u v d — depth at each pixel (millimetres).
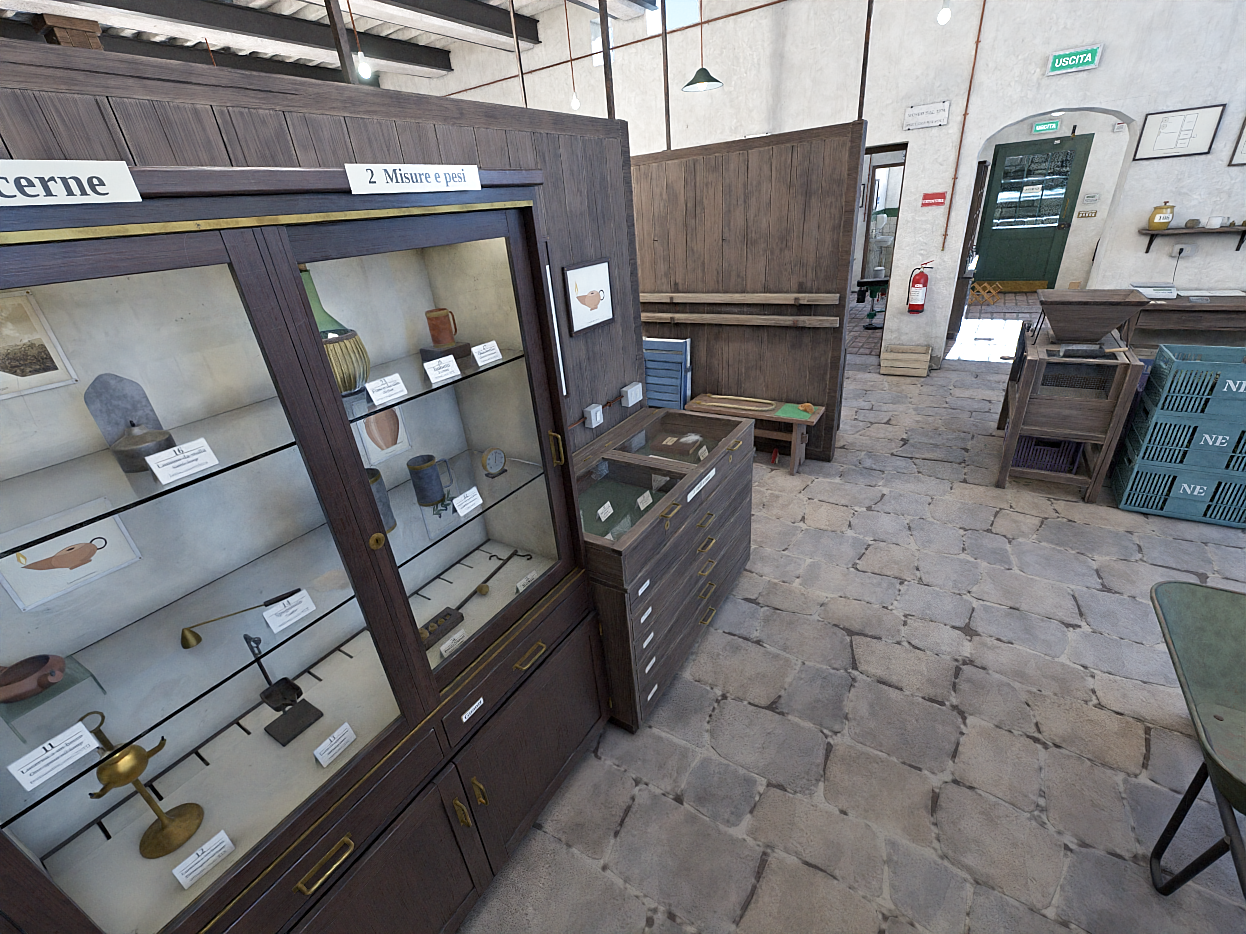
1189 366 2737
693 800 1841
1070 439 3176
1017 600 2563
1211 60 3956
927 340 5696
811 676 2267
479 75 7256
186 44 6208
